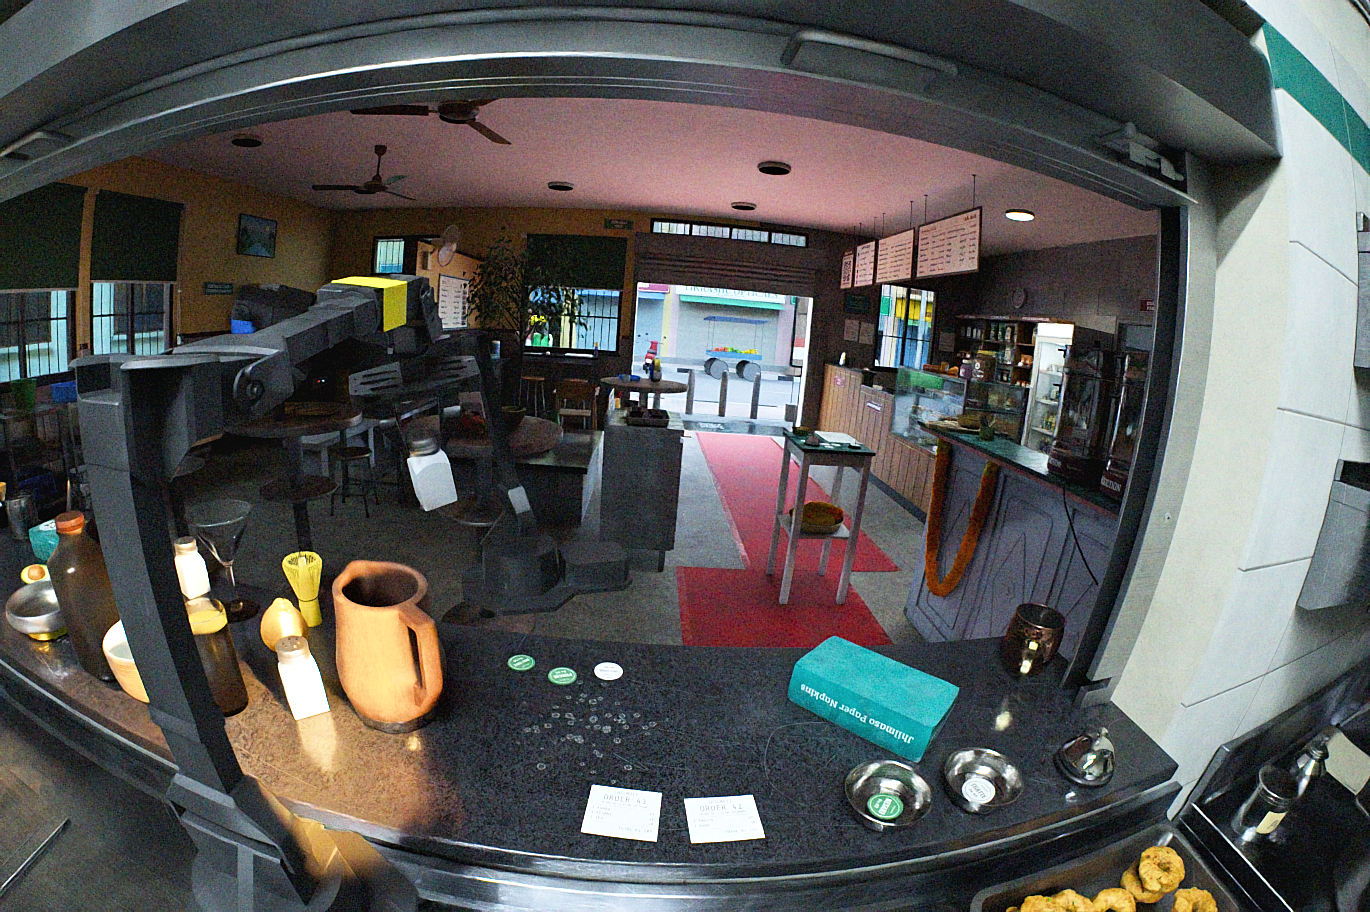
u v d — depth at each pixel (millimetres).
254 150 3696
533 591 859
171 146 3136
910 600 2744
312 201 6069
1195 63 295
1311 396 353
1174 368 478
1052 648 630
